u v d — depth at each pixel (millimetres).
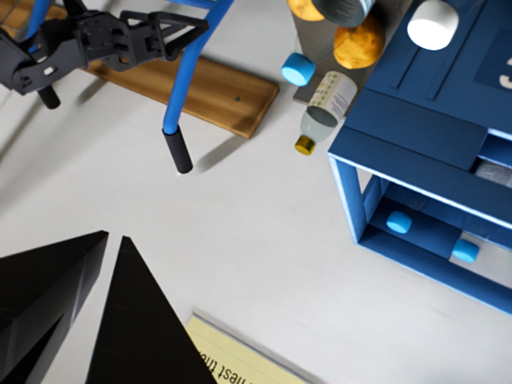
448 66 561
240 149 1012
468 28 572
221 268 928
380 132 554
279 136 1000
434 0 384
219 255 939
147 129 1089
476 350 774
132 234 1002
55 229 1053
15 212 1096
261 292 893
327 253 889
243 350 860
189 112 1056
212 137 1040
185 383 64
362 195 751
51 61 554
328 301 857
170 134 899
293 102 1021
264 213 947
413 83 566
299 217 927
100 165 1085
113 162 1080
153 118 1096
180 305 922
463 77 553
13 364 71
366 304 840
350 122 568
